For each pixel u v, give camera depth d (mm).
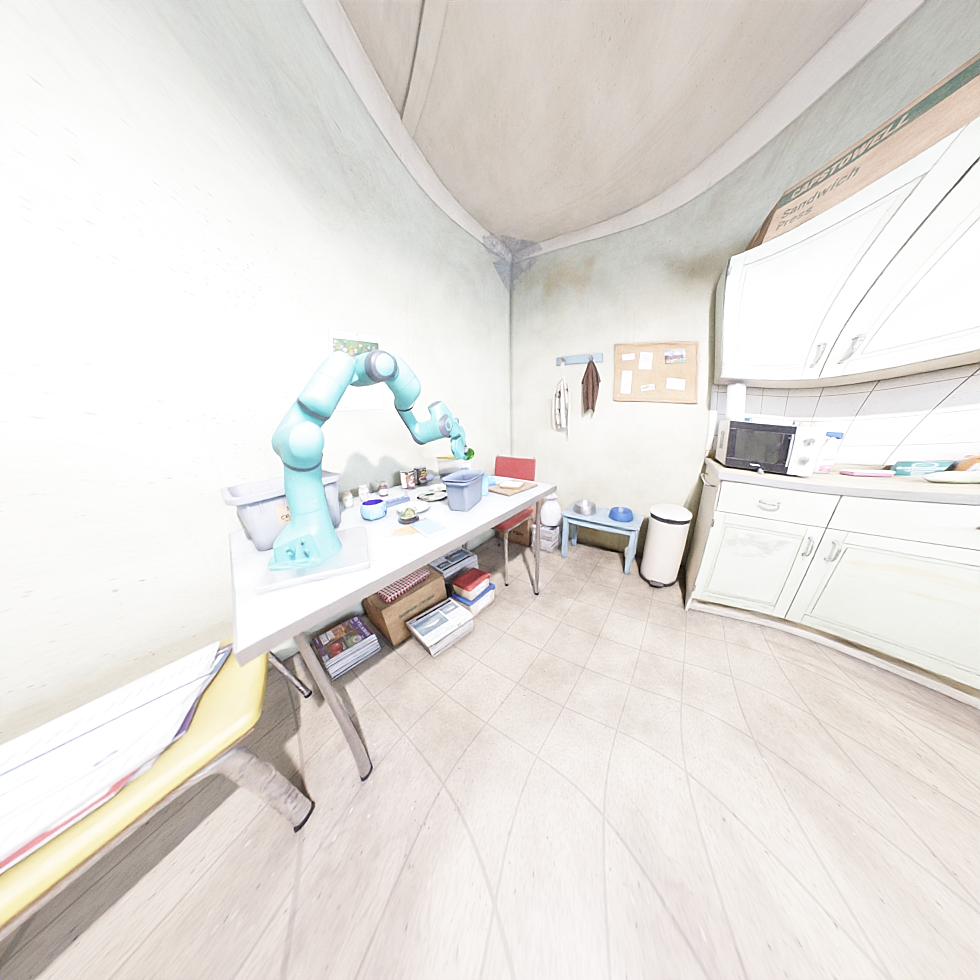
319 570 545
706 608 1316
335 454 1125
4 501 573
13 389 565
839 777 674
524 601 1538
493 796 586
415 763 646
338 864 535
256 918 523
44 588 608
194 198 677
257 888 542
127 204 627
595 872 510
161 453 645
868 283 868
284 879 540
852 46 1017
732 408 1254
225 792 646
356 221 940
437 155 1087
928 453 1053
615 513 1792
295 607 427
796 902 533
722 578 1194
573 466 2177
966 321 826
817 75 1039
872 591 871
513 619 1384
